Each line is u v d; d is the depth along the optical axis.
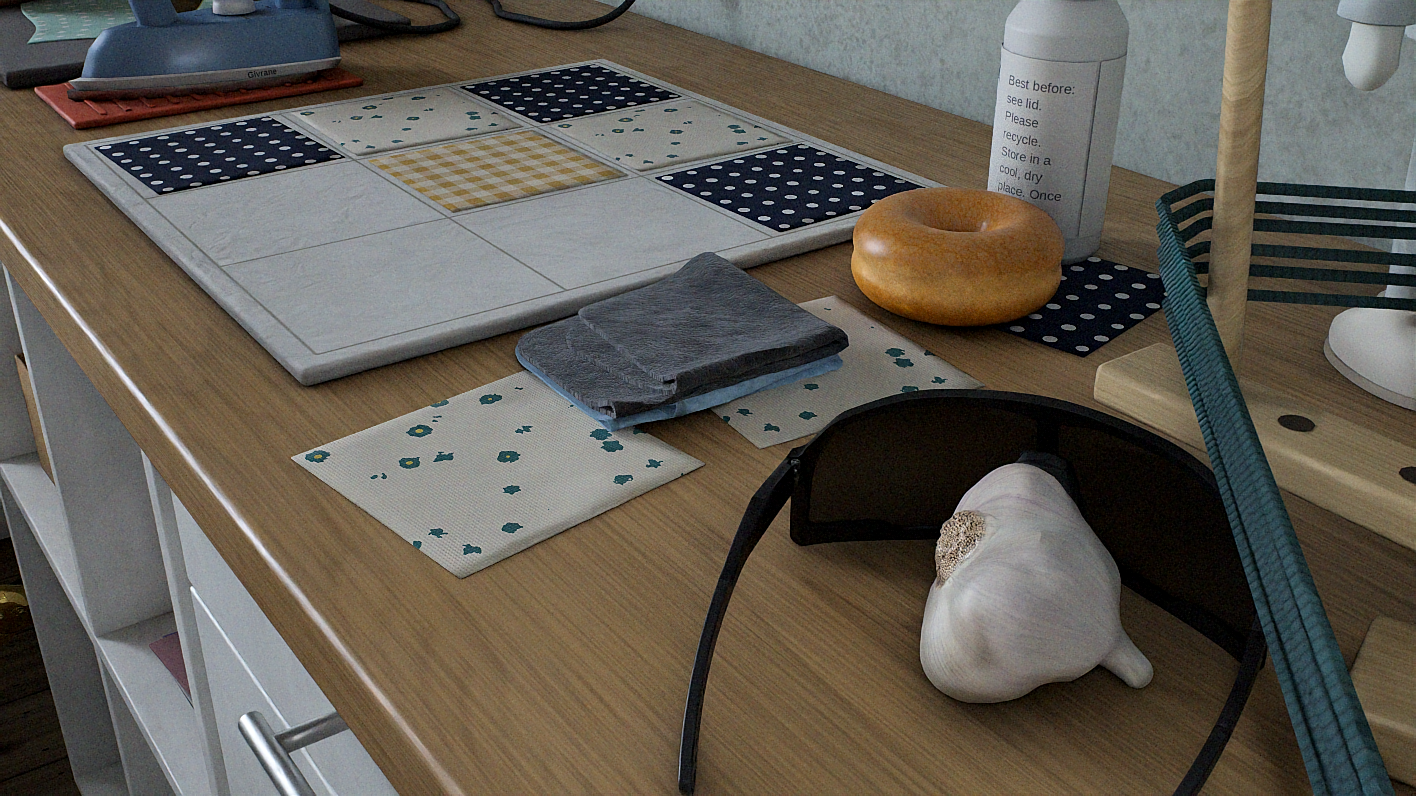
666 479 0.494
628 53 1.056
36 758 1.688
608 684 0.394
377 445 0.515
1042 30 0.627
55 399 1.036
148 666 1.094
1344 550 0.456
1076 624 0.366
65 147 0.816
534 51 1.060
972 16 0.916
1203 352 0.358
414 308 0.608
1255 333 0.607
